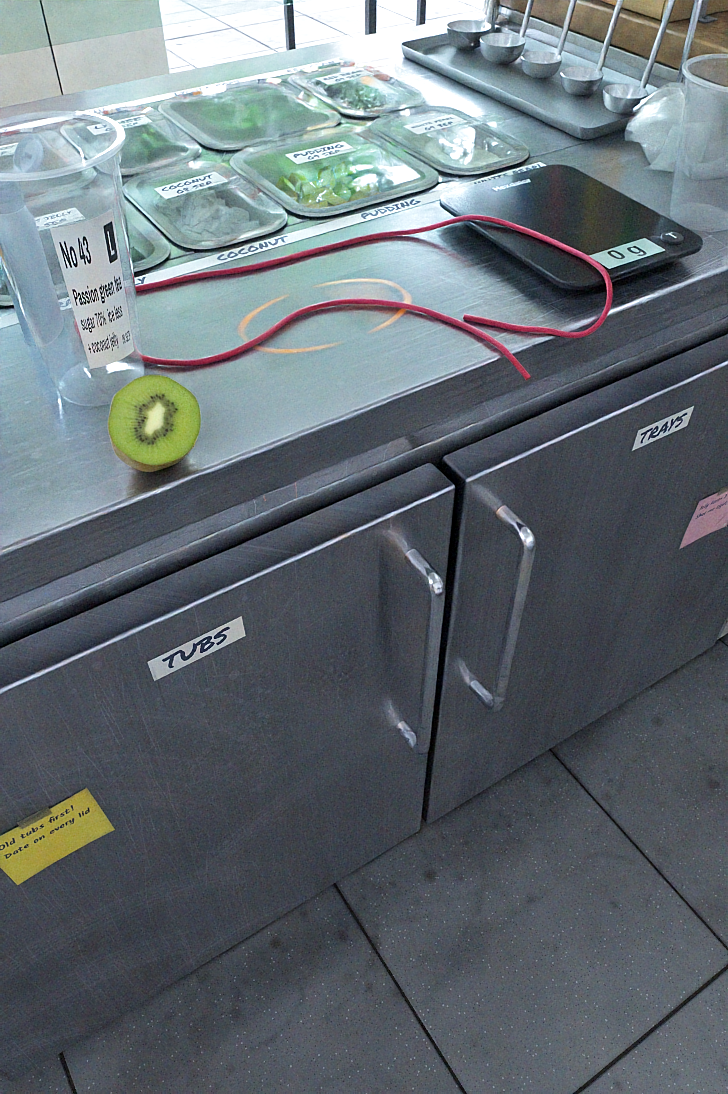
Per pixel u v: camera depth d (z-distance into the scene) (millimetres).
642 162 837
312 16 4178
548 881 1196
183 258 702
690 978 1106
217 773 747
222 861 859
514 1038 1058
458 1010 1081
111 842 723
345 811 948
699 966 1116
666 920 1158
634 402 750
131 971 903
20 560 482
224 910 936
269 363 596
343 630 715
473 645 866
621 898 1179
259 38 3930
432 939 1142
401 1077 1029
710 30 979
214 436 539
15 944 740
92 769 644
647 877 1199
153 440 492
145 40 2547
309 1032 1063
